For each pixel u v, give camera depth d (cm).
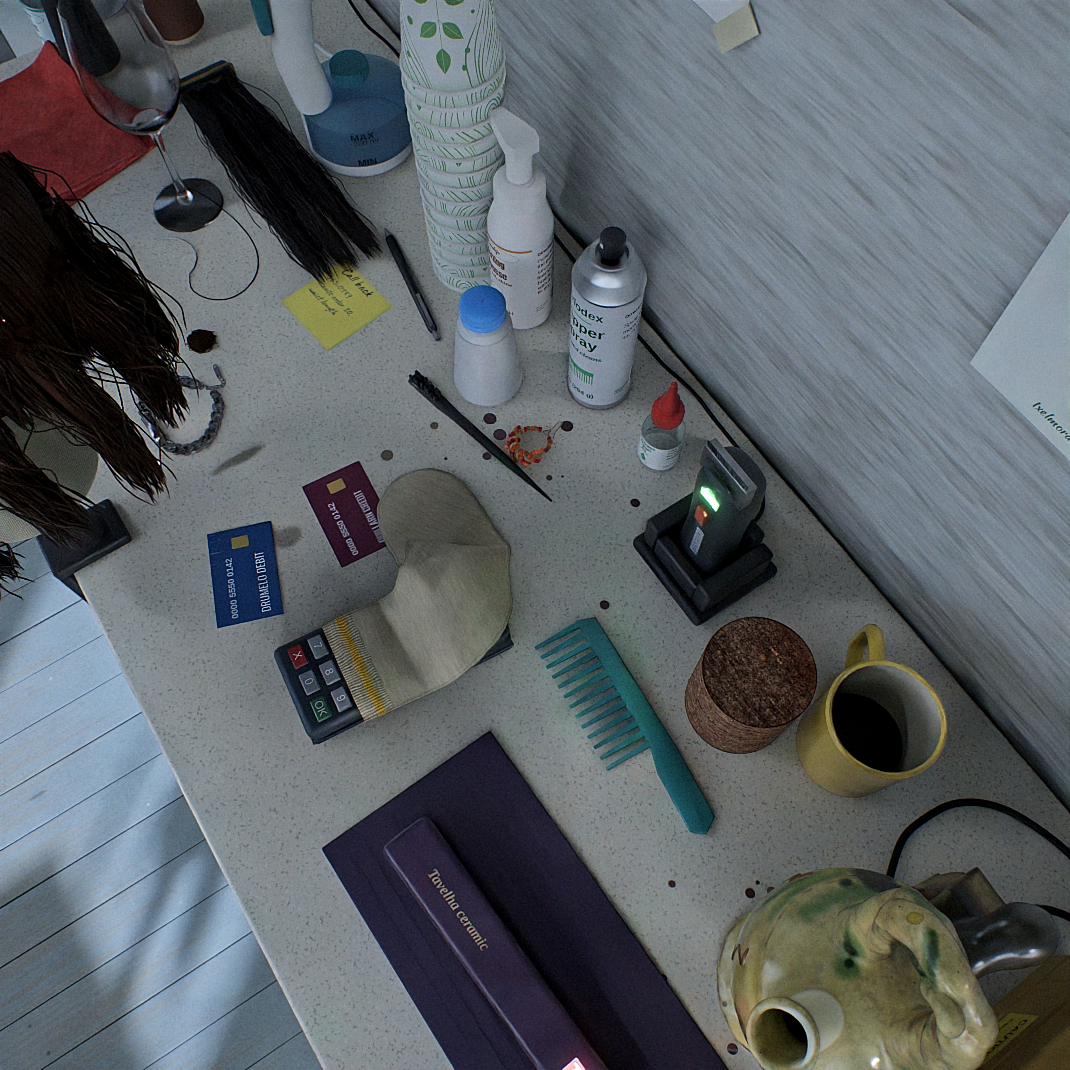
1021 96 44.7
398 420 84.5
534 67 82.8
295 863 69.2
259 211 94.4
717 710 65.5
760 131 61.9
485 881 68.3
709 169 69.6
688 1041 64.1
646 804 70.9
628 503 81.1
